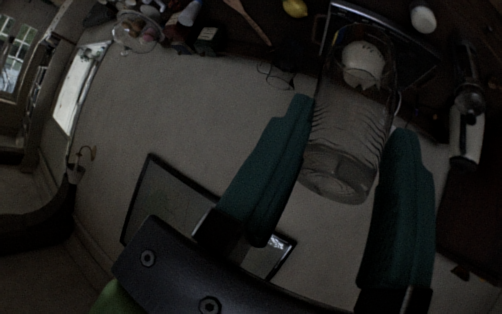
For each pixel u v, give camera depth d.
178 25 0.552
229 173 0.703
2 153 0.989
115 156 0.917
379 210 0.057
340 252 0.544
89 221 0.992
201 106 0.763
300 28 0.458
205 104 0.758
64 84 1.396
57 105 1.413
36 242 0.716
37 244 0.723
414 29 0.196
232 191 0.052
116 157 0.913
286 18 0.440
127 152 0.885
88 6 1.268
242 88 0.713
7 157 1.078
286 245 0.602
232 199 0.050
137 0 0.472
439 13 0.101
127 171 0.875
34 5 1.029
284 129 0.063
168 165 0.792
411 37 0.206
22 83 1.537
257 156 0.058
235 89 0.722
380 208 0.057
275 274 0.612
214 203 0.699
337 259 0.544
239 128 0.704
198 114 0.764
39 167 1.486
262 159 0.057
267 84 0.683
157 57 0.883
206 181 0.729
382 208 0.056
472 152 0.170
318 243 0.576
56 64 1.324
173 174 0.752
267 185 0.052
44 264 0.664
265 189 0.051
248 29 0.579
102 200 0.941
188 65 0.807
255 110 0.690
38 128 1.404
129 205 0.827
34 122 1.322
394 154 0.058
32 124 1.301
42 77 1.291
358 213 0.540
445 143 0.379
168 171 0.761
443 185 0.398
